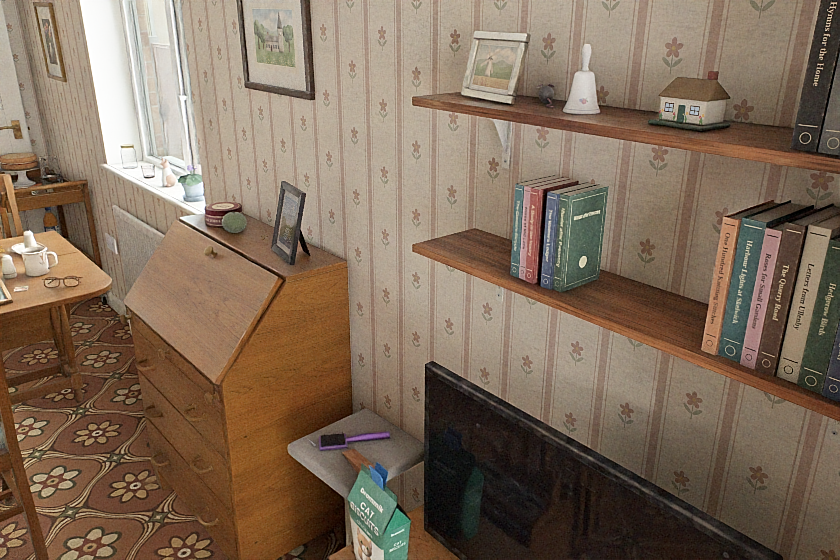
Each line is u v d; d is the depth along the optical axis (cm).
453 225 169.3
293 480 216.5
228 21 232.5
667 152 121.6
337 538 241.9
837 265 88.7
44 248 272.2
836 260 88.7
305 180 218.3
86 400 328.1
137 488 268.9
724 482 128.3
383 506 151.0
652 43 119.2
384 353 206.4
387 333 202.7
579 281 129.5
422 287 184.7
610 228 134.4
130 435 301.6
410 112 171.9
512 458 133.9
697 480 132.7
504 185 153.2
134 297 237.3
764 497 122.9
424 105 138.6
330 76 194.7
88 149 391.4
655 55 119.3
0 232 357.9
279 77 213.9
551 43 135.0
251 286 199.2
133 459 285.8
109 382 343.5
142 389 252.2
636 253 131.2
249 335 193.2
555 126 115.0
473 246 150.8
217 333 199.0
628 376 139.3
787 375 97.3
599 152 132.3
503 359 166.7
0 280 262.9
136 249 348.6
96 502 261.5
